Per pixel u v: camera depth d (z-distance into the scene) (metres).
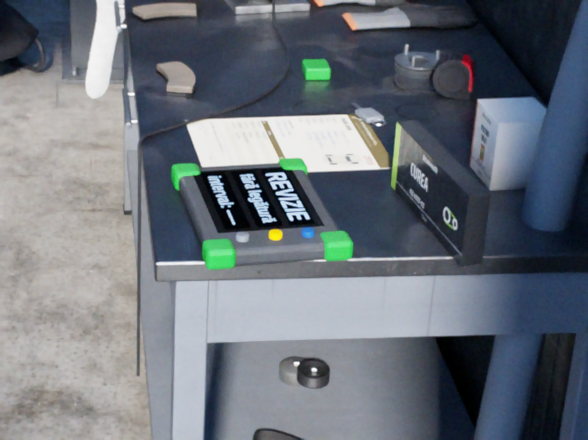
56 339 3.374
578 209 2.081
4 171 4.179
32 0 5.565
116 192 4.095
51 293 3.564
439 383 2.928
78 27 4.834
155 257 1.882
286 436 2.700
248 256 1.861
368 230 1.984
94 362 3.294
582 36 1.853
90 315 3.479
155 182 2.085
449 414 2.830
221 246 1.854
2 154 4.283
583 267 1.966
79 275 3.653
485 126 2.122
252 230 1.907
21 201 4.011
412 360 3.001
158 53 2.564
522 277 2.004
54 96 4.711
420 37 2.718
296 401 2.841
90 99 4.706
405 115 2.367
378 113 2.341
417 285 1.986
